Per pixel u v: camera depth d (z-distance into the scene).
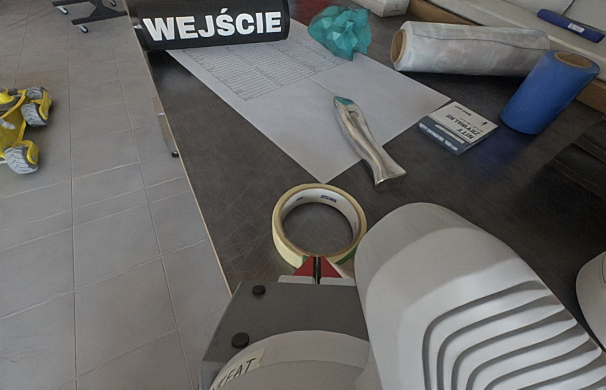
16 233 1.147
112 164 1.431
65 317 0.960
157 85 0.436
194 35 0.480
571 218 0.320
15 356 0.879
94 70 2.001
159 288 1.046
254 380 0.065
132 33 2.437
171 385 0.860
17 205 1.233
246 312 0.110
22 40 2.211
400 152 0.374
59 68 1.987
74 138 1.534
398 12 0.728
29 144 1.355
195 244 1.174
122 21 2.586
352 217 0.283
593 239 0.303
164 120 1.475
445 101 0.467
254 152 0.353
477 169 0.363
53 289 1.017
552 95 0.373
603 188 0.340
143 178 1.388
